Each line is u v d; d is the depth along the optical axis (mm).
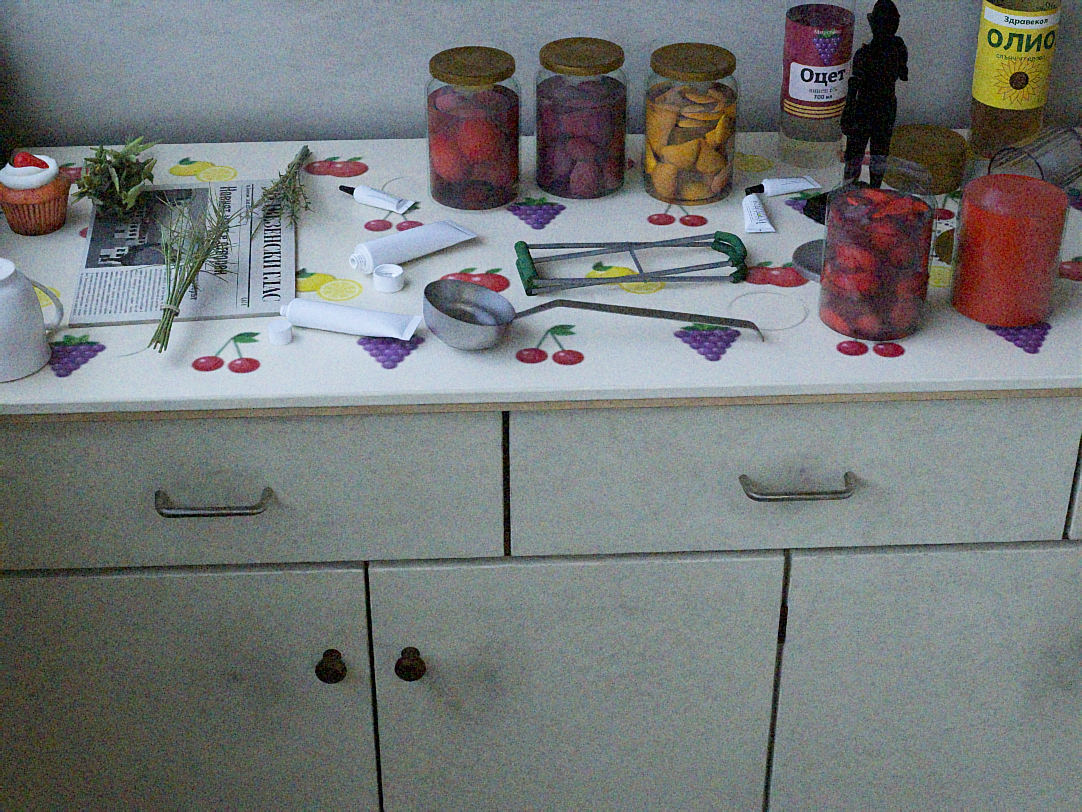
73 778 1808
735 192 1906
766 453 1642
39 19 1955
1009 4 1956
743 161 1972
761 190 1891
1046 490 1679
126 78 1995
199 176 1941
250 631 1721
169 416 1575
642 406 1593
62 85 1995
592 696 1783
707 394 1587
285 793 1832
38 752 1789
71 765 1799
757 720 1810
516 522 1669
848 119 1770
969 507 1685
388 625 1725
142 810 1835
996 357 1621
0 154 2019
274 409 1576
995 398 1606
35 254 1789
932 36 2013
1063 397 1626
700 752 1828
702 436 1629
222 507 1609
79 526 1649
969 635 1765
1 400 1560
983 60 1930
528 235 1822
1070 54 2031
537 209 1872
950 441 1645
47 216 1812
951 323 1673
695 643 1754
